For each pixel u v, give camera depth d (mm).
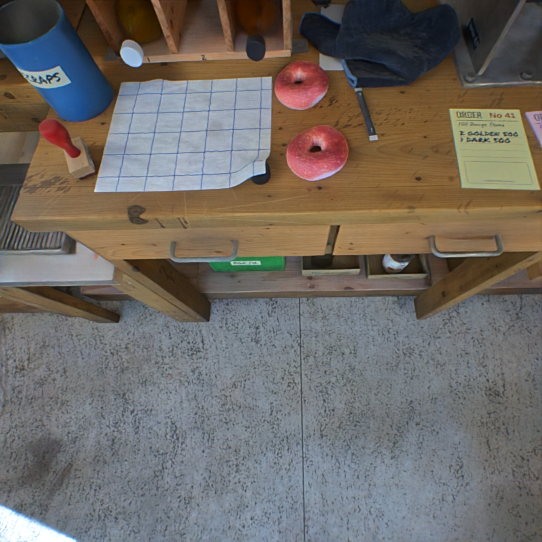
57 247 687
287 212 423
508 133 452
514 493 1042
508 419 1121
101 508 1074
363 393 1170
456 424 1122
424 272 1142
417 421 1130
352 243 539
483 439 1102
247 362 1227
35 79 429
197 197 437
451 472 1071
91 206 439
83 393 1211
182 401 1186
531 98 477
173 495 1079
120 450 1135
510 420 1119
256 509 1055
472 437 1105
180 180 447
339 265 1191
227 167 452
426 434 1114
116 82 525
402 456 1093
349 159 450
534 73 483
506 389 1156
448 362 1197
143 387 1210
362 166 444
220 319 1293
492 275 769
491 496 1042
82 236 510
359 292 1194
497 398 1146
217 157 459
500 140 448
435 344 1223
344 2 576
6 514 1079
